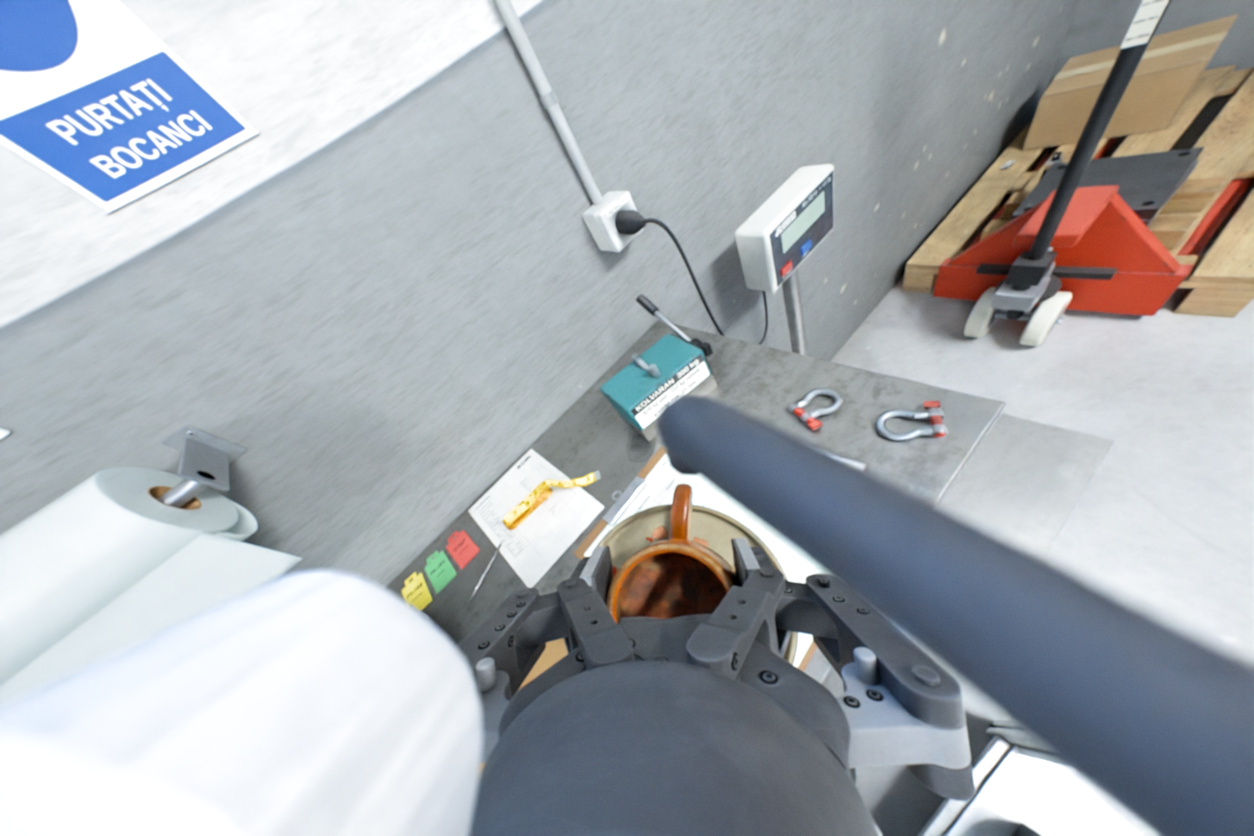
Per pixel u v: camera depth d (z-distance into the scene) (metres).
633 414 0.617
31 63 0.340
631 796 0.052
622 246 0.689
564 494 0.677
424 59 0.477
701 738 0.060
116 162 0.376
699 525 0.239
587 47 0.585
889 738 0.093
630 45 0.623
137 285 0.409
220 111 0.399
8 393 0.391
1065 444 1.094
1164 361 1.220
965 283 1.509
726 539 0.233
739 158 0.863
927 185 1.558
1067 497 1.024
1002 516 1.046
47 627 0.368
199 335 0.446
